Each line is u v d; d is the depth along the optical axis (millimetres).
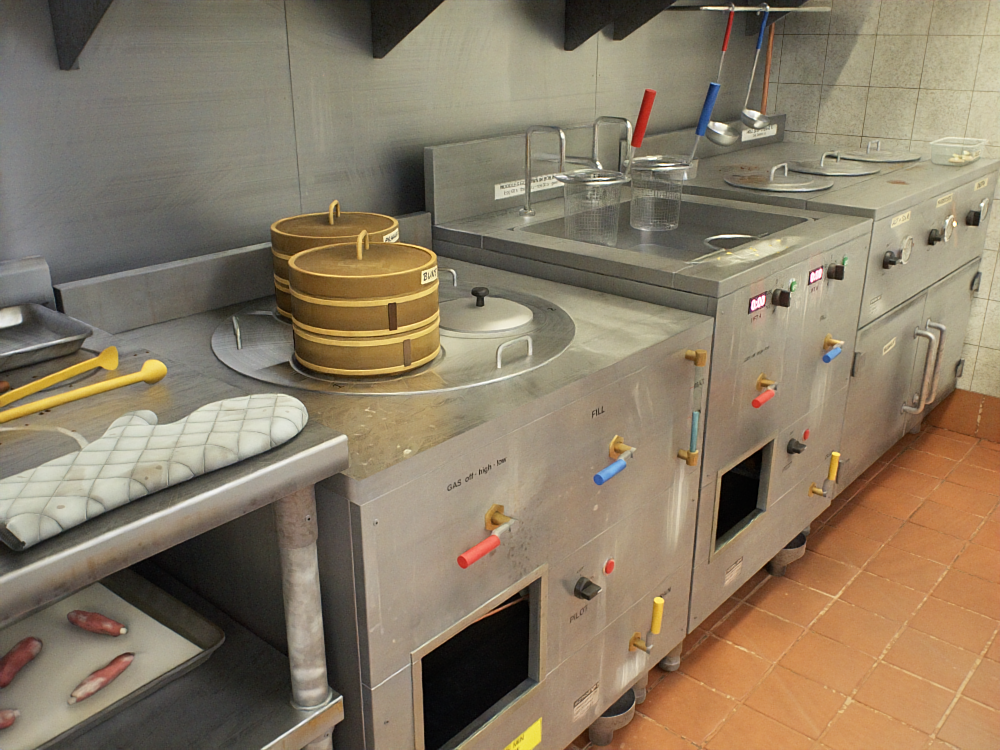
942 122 2786
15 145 1370
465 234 1886
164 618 1220
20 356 1134
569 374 1293
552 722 1453
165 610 1223
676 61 2658
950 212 2427
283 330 1463
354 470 1018
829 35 2933
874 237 2036
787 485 1999
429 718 1554
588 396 1304
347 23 1763
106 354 1134
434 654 1710
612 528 1450
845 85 2942
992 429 2933
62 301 1382
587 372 1300
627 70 2488
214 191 1634
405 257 1292
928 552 2338
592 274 1698
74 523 780
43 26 1360
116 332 1457
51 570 750
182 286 1525
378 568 1053
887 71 2849
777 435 1877
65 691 1093
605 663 1544
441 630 1173
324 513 1058
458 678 1648
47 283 1357
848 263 1954
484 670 1668
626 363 1361
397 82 1891
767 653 1965
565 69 2289
